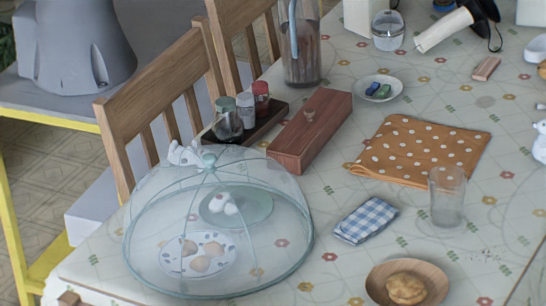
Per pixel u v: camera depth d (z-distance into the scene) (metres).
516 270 2.134
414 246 2.208
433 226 2.253
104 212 3.138
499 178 2.364
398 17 2.771
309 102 2.556
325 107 2.535
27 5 2.850
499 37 2.824
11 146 3.905
